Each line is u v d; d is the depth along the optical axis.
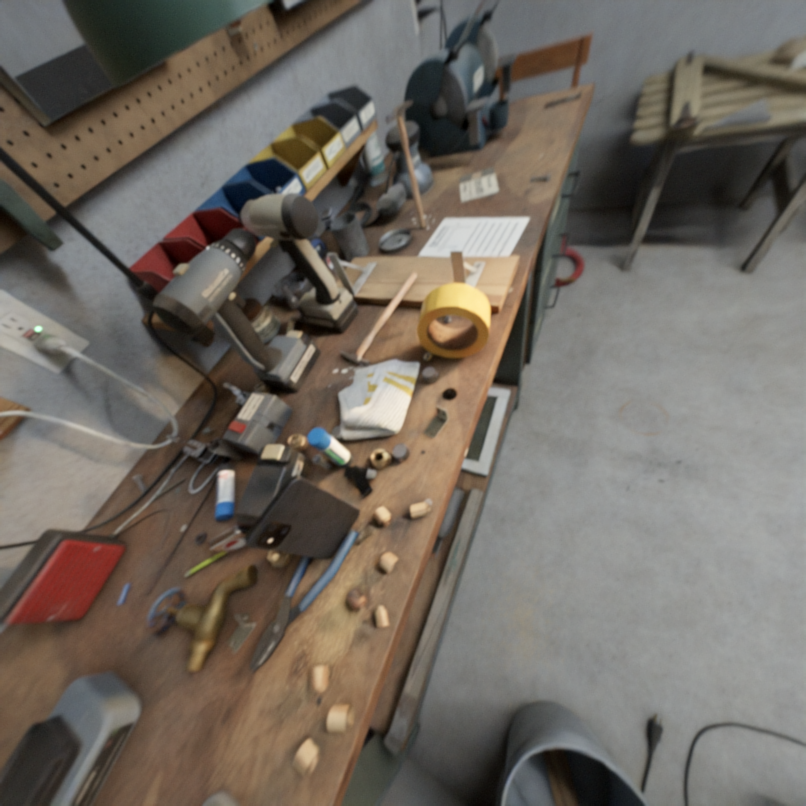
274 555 0.418
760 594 0.885
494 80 0.911
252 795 0.303
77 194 0.447
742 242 1.515
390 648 0.336
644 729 0.821
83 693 0.361
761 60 1.210
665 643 0.891
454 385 0.485
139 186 0.524
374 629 0.346
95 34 0.167
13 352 0.442
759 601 0.879
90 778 0.326
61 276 0.469
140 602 0.450
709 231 1.609
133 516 0.537
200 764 0.328
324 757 0.302
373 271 0.685
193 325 0.400
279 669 0.353
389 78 1.005
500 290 0.538
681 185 1.719
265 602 0.397
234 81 0.591
